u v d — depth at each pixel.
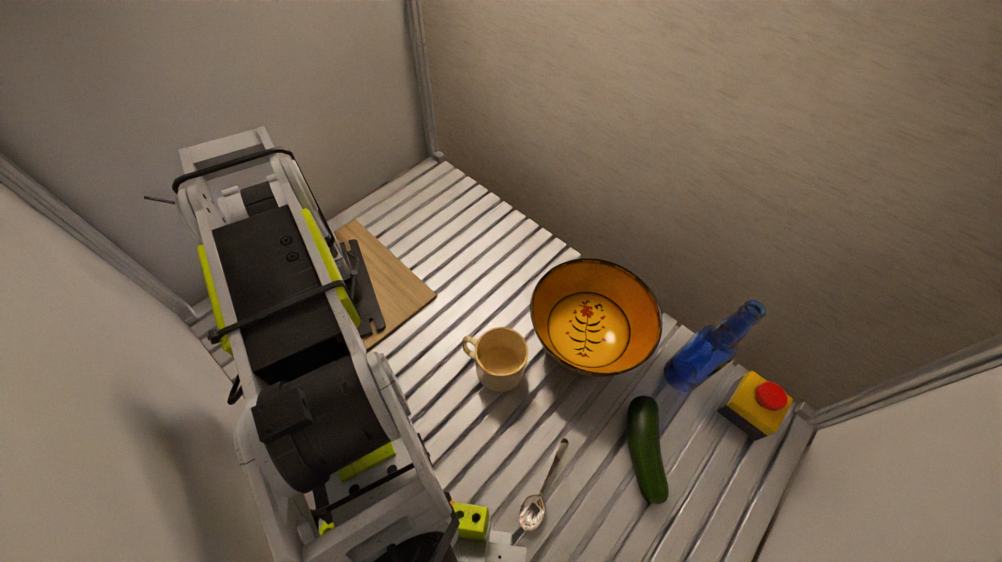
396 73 0.757
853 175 0.573
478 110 1.035
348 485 0.259
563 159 0.939
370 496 0.253
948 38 0.437
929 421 0.447
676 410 0.665
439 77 1.059
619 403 0.668
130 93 0.492
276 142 0.664
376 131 0.802
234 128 0.603
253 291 0.253
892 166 0.537
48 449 0.197
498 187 1.189
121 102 0.491
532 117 0.923
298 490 0.208
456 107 1.089
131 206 0.563
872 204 0.580
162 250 0.630
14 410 0.198
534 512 0.567
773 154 0.627
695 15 0.583
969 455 0.374
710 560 0.545
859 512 0.444
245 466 0.199
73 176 0.498
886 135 0.522
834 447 0.570
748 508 0.586
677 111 0.688
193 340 0.647
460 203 0.878
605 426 0.635
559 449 0.608
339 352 0.271
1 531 0.147
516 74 0.876
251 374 0.224
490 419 0.634
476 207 0.874
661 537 0.568
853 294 0.678
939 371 0.459
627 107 0.746
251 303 0.248
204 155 0.311
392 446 0.273
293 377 0.261
